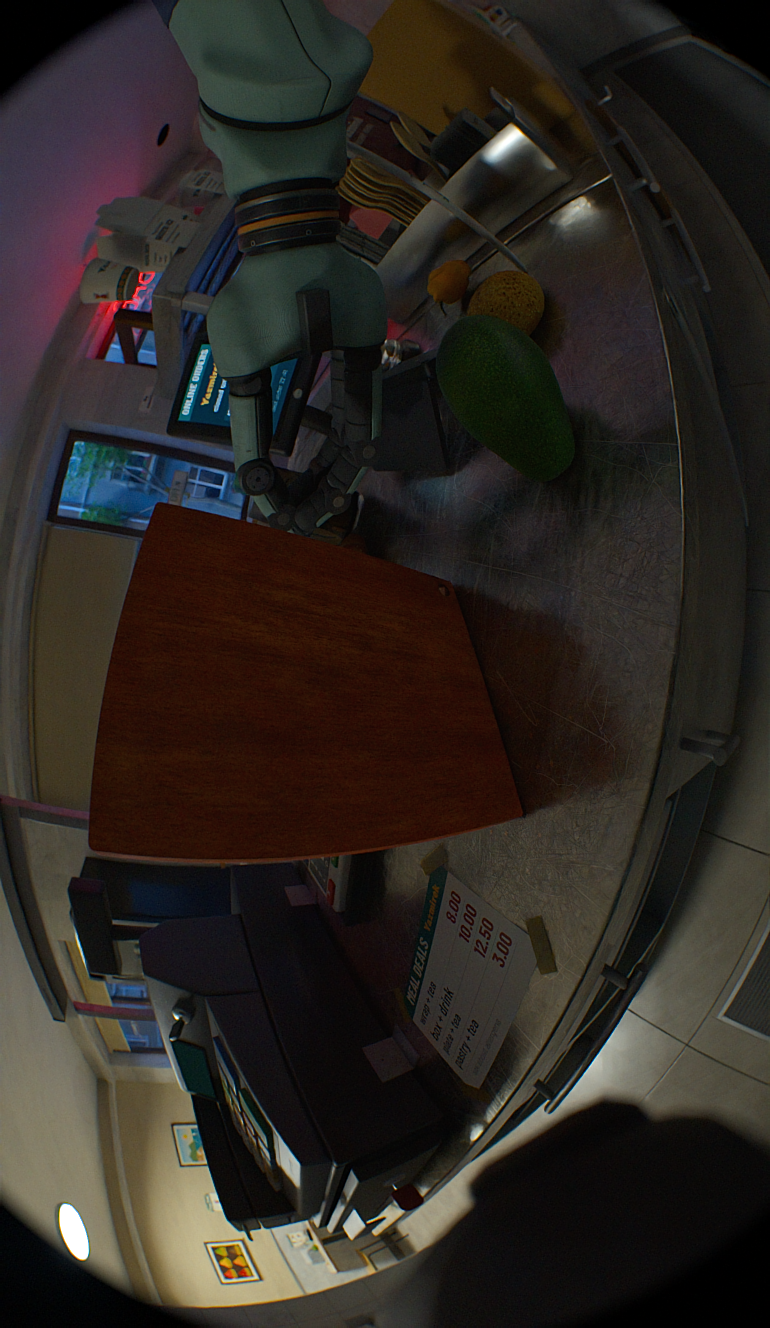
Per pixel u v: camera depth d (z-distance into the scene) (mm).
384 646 192
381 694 174
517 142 128
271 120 60
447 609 241
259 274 127
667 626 129
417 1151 134
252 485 226
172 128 786
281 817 120
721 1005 414
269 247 118
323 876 330
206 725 122
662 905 595
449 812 159
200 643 136
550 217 178
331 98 55
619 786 139
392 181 206
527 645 199
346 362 192
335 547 213
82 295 283
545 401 150
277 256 121
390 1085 190
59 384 1372
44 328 1060
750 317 459
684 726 225
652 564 136
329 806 132
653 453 134
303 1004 263
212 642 139
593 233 145
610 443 156
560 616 181
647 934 552
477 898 200
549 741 178
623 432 149
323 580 193
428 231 252
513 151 139
